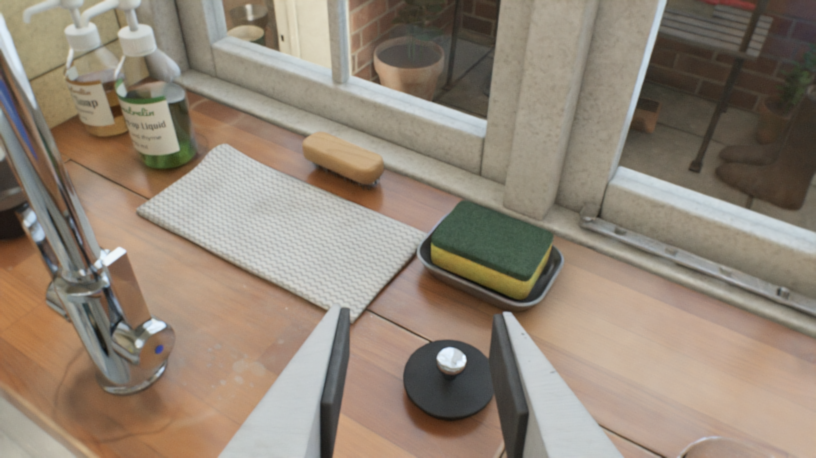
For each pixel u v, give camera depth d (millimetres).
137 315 421
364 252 598
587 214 623
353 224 628
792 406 486
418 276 583
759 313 556
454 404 465
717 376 506
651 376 505
